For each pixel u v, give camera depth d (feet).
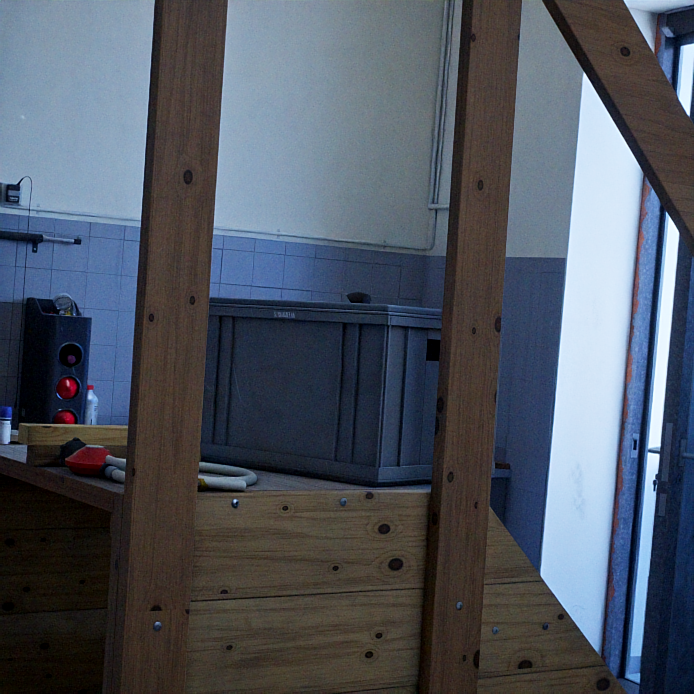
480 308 6.538
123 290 19.506
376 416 6.533
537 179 19.170
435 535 6.481
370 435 6.552
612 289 18.825
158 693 5.702
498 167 6.561
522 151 19.534
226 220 20.172
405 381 6.613
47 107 18.870
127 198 19.470
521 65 19.676
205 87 5.703
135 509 5.611
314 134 20.723
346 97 20.924
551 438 18.546
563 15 6.862
